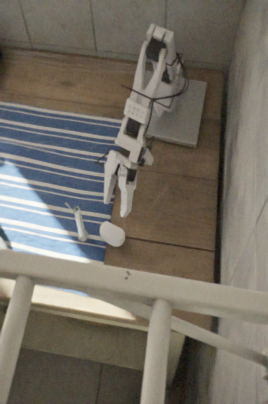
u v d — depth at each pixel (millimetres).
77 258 868
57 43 1135
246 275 575
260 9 689
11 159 983
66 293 836
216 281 915
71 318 1500
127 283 292
